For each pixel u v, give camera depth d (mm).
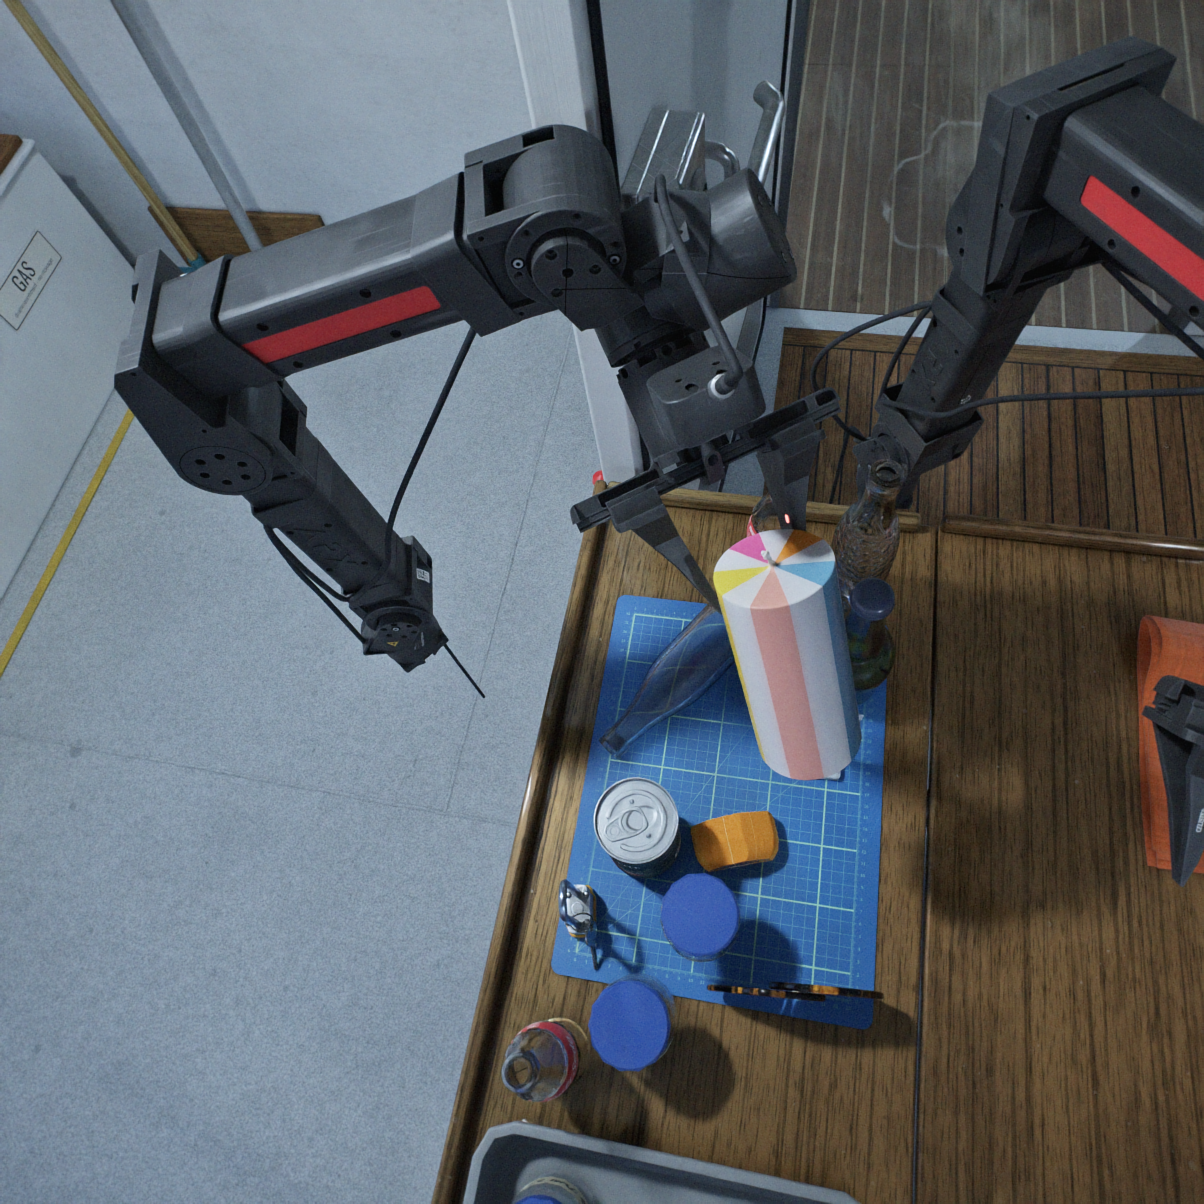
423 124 1681
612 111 577
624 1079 667
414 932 1439
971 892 698
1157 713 412
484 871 1471
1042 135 444
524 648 1645
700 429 390
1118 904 683
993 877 702
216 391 465
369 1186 1286
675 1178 634
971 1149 624
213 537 1833
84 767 1632
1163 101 431
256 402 503
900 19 2346
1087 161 434
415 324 436
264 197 1934
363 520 641
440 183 412
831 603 448
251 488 523
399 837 1512
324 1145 1316
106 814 1586
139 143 1861
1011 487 1685
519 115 1623
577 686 814
